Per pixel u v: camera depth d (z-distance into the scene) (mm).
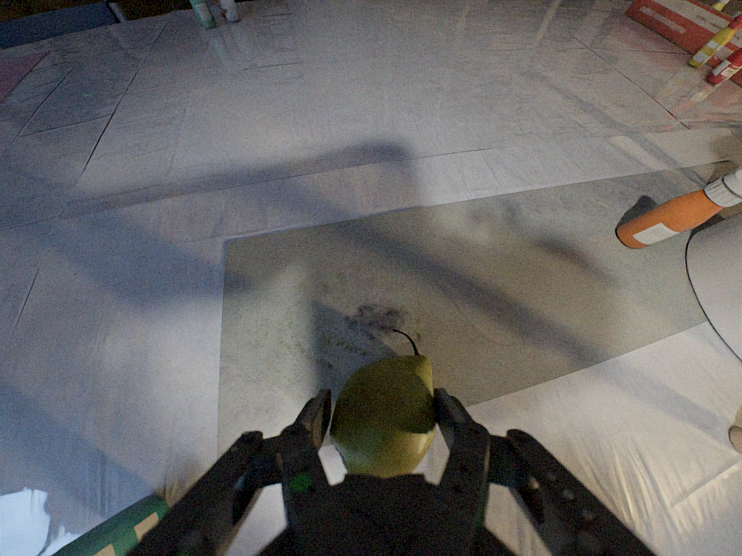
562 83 364
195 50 397
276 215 232
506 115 316
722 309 177
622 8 596
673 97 368
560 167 272
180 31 440
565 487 58
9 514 124
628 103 348
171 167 262
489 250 217
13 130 301
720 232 194
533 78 367
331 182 252
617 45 458
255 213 233
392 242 219
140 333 180
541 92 348
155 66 372
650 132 311
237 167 262
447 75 361
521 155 278
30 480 133
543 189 253
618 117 327
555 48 428
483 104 326
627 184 261
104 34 450
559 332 184
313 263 208
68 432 147
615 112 333
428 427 112
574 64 400
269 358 173
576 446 151
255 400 160
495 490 141
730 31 370
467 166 267
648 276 208
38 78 371
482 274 206
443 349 178
